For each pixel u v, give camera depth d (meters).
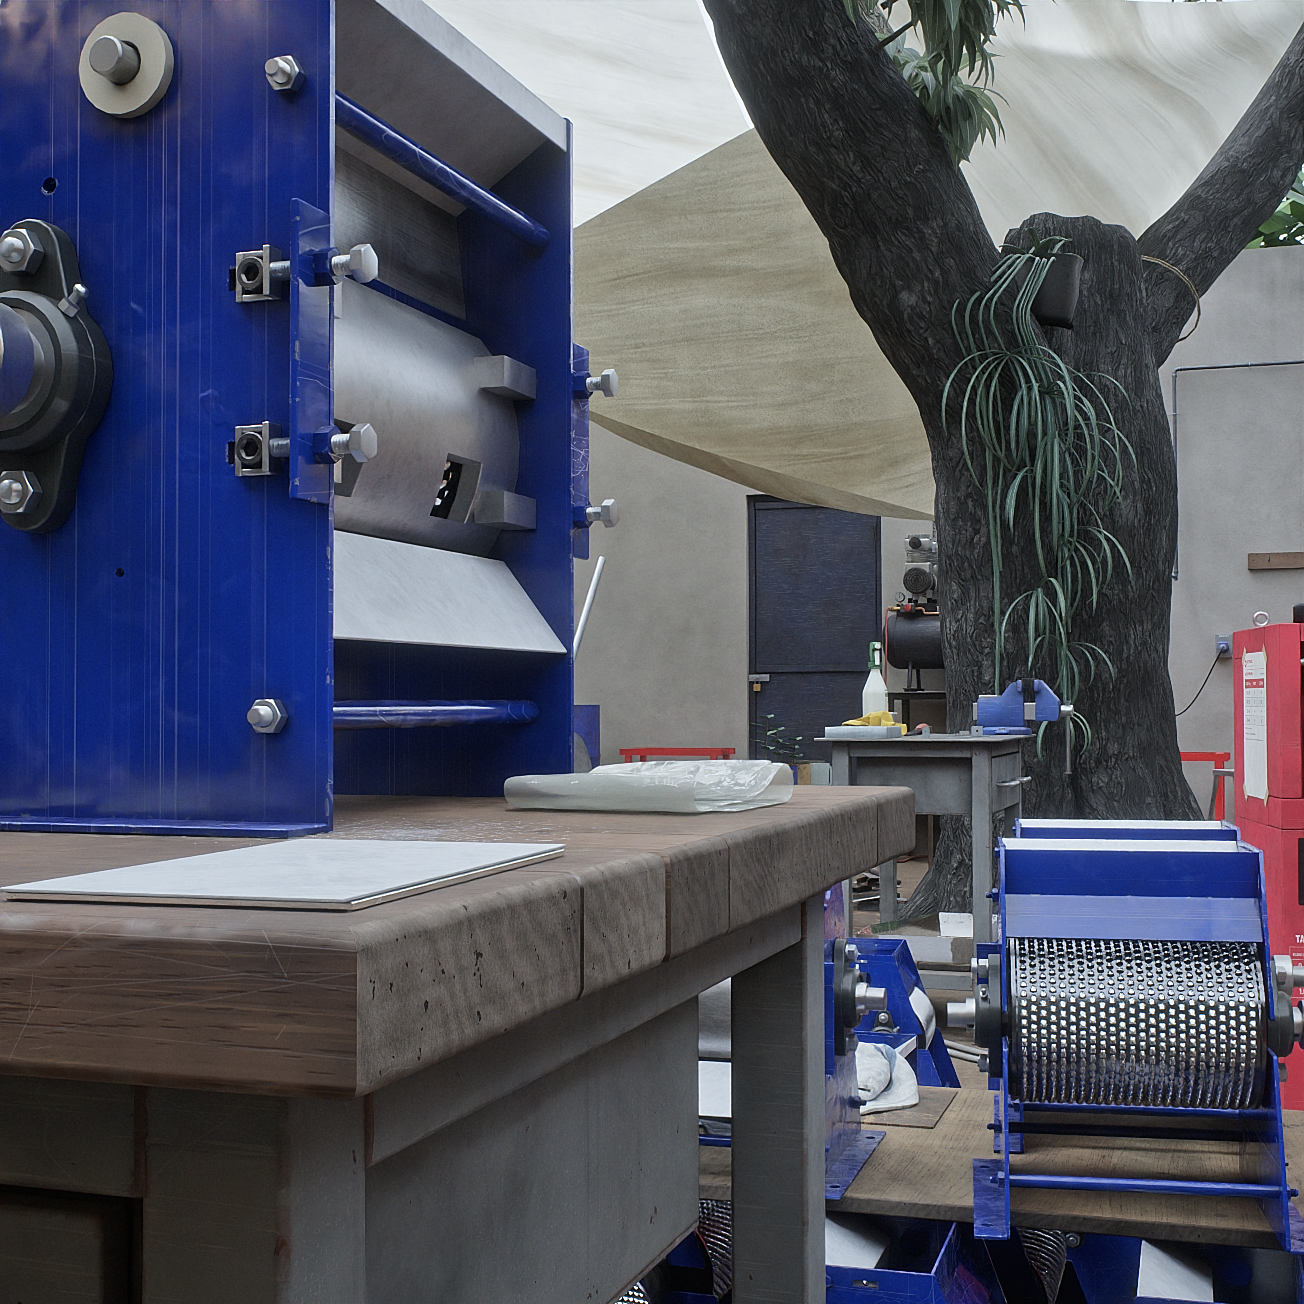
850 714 10.491
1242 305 9.769
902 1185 1.883
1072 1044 1.754
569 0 8.347
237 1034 0.407
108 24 0.725
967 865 6.437
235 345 0.709
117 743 0.723
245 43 0.711
